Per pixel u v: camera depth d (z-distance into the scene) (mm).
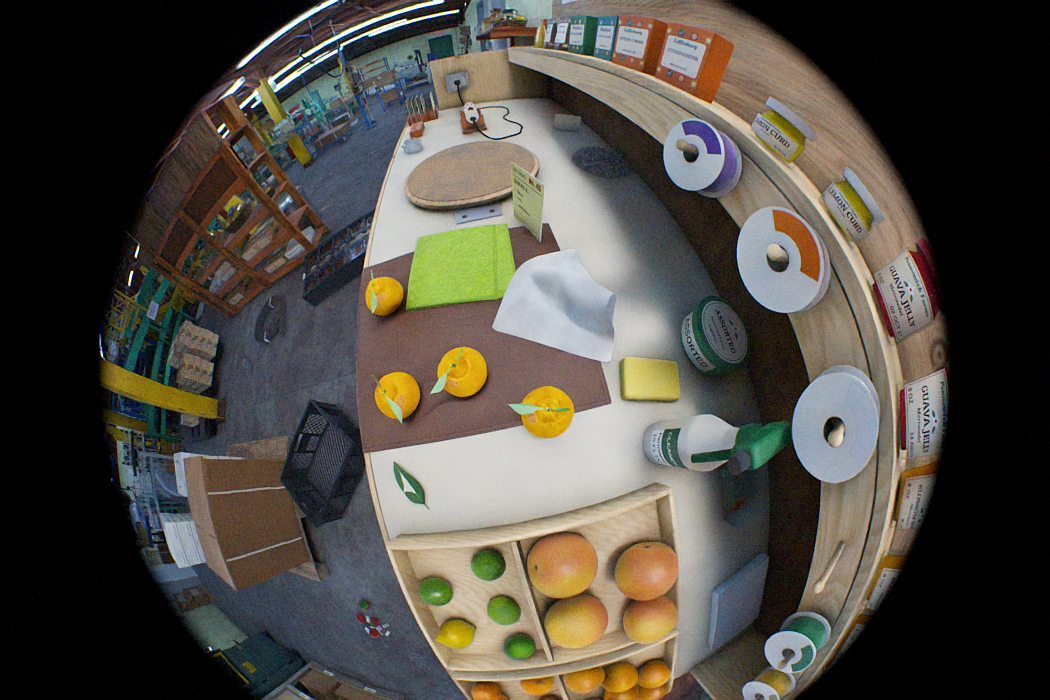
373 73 3209
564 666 209
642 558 235
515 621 234
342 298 1423
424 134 608
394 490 326
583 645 181
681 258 430
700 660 189
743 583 232
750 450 127
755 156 92
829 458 73
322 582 912
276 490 860
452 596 255
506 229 436
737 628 190
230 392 1253
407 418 354
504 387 364
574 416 354
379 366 375
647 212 464
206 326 1503
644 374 342
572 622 202
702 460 182
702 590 263
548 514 320
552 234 437
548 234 437
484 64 484
